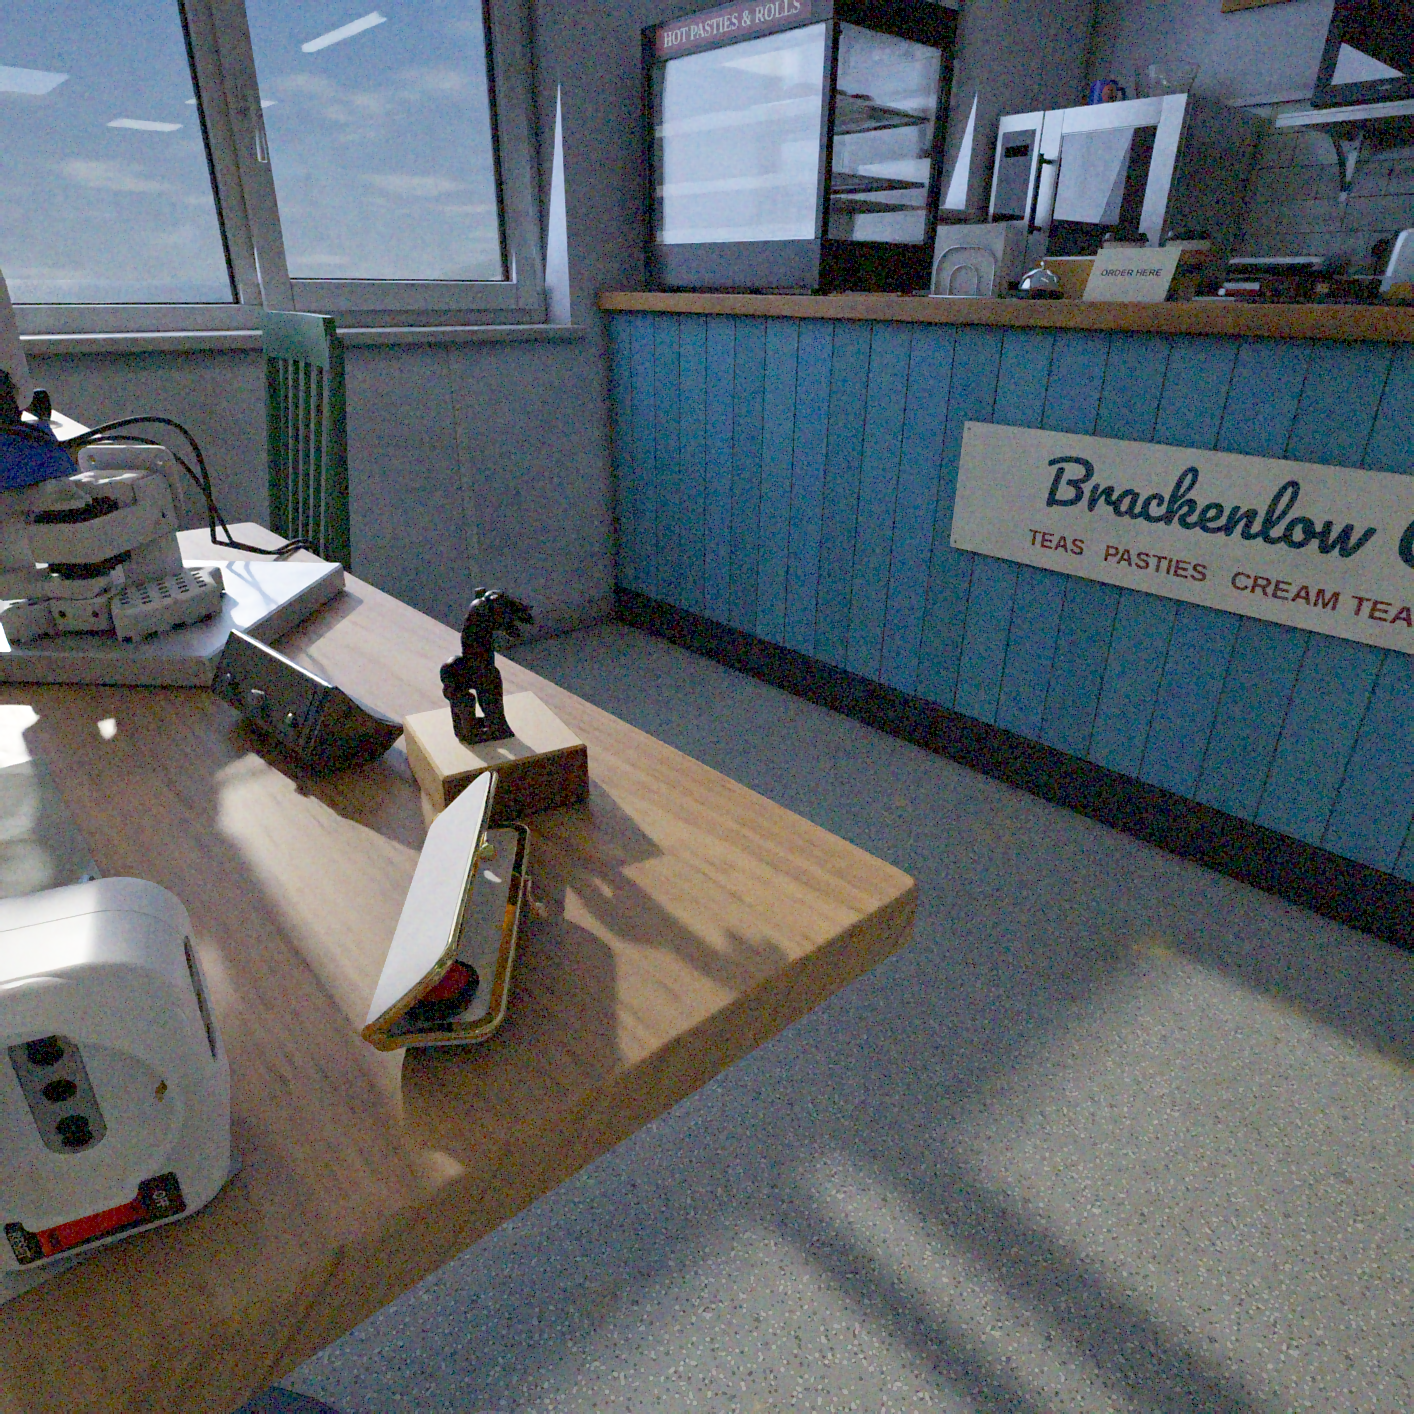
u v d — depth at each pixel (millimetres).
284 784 378
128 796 368
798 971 282
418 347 2159
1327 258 2776
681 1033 255
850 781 1908
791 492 2142
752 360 2117
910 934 324
